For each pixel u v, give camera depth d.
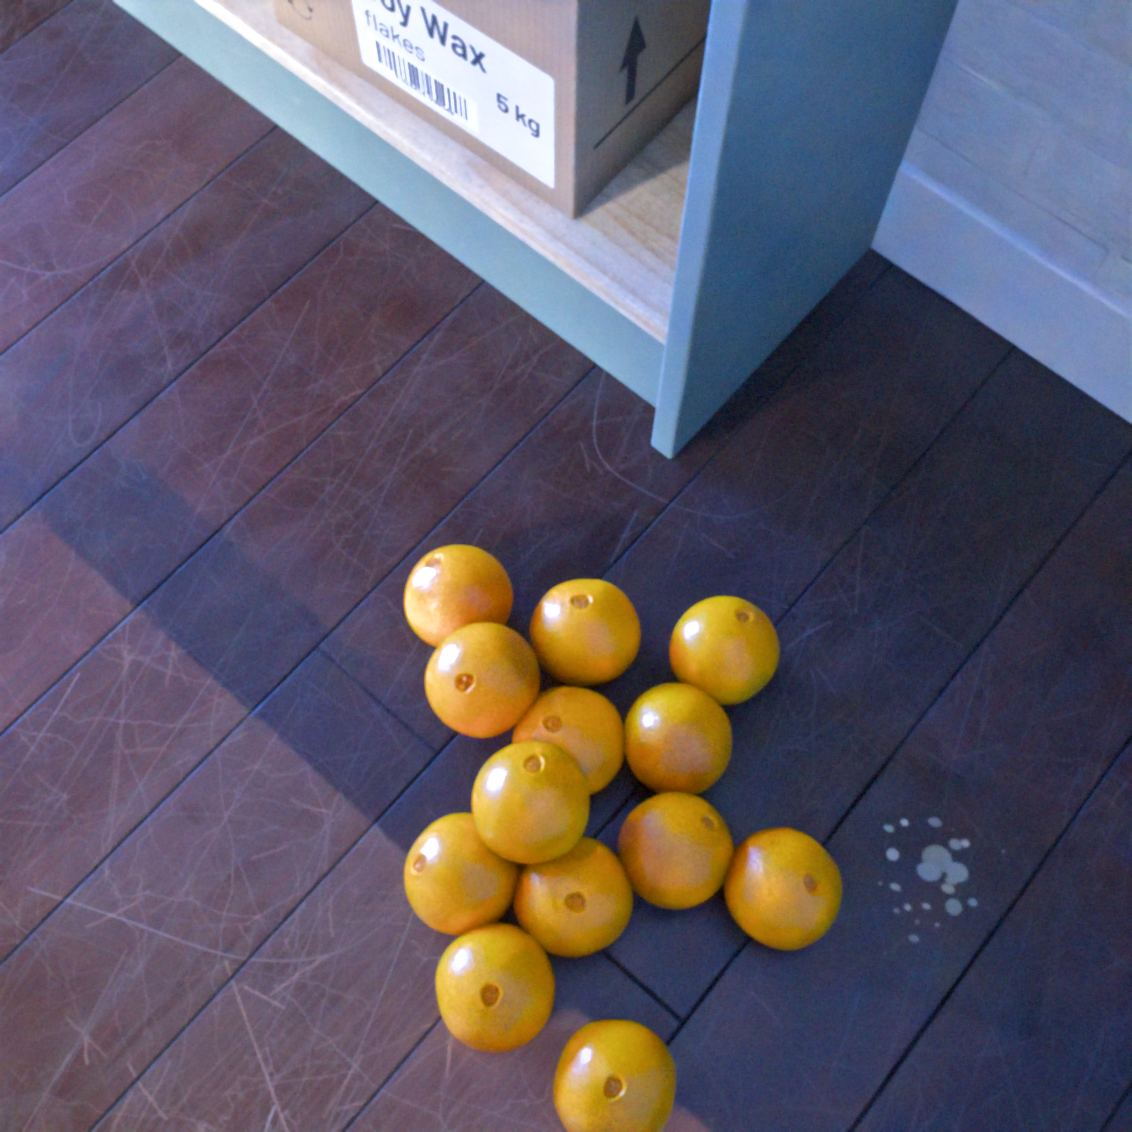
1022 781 0.969
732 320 0.956
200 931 0.922
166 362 1.101
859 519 1.051
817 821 0.956
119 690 0.990
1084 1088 0.888
